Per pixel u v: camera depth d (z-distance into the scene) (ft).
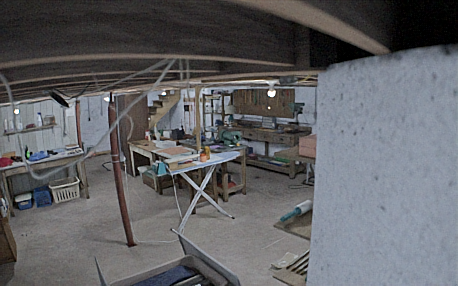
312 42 2.730
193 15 1.913
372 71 1.810
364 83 1.937
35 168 10.461
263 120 20.664
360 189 2.055
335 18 0.935
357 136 2.098
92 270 7.265
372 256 1.847
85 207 12.122
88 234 9.554
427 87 1.236
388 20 1.485
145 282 5.749
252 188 16.323
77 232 9.516
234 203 14.081
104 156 23.366
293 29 2.902
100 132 24.682
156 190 15.207
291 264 4.636
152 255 8.877
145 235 10.248
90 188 14.915
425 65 1.217
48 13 1.062
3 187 9.323
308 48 2.847
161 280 5.936
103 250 8.627
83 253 8.115
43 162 10.859
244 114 22.682
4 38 0.857
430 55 1.159
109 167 19.801
